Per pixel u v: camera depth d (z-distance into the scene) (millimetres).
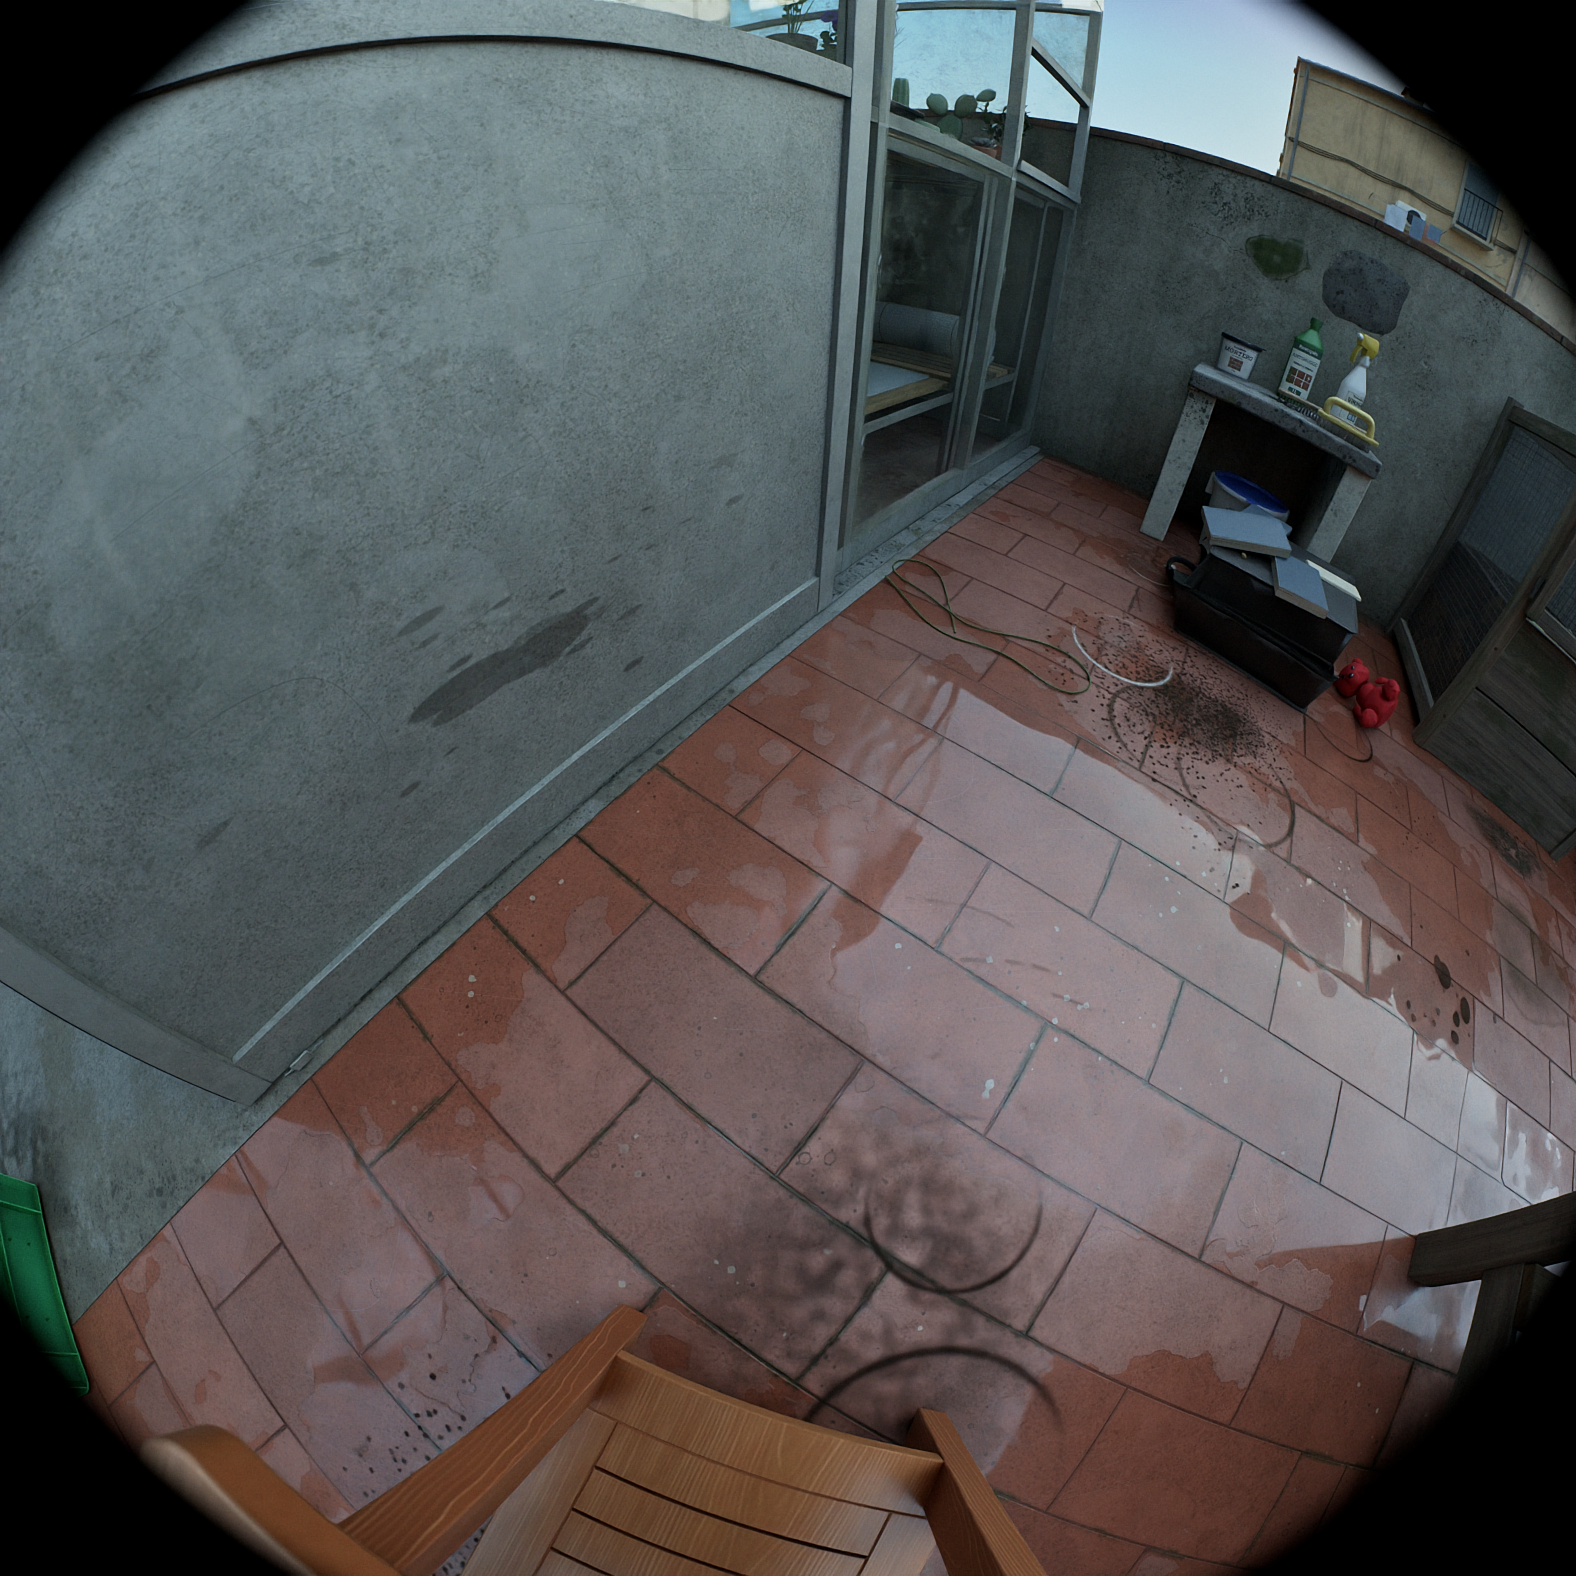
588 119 282
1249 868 696
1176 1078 525
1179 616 1027
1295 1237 384
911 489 1385
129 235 120
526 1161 478
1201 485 1405
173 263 153
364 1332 339
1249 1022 556
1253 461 1251
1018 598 1085
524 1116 507
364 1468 241
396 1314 359
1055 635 1012
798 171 453
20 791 199
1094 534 1303
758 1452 252
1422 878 667
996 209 866
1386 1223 360
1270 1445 233
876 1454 249
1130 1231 427
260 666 341
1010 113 692
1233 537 912
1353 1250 352
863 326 755
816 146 443
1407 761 847
